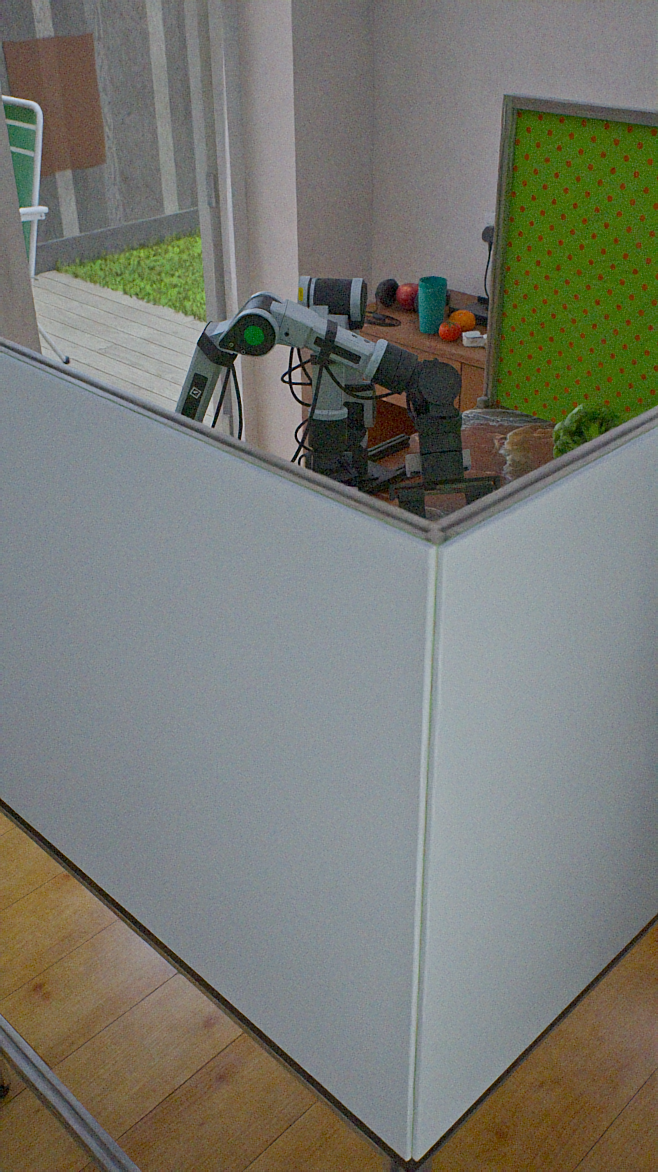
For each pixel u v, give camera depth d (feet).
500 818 2.680
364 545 2.226
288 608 2.493
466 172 10.411
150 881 3.603
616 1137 6.216
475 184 10.391
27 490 3.177
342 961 2.917
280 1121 6.310
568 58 9.306
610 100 9.189
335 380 5.106
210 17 10.269
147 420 2.621
